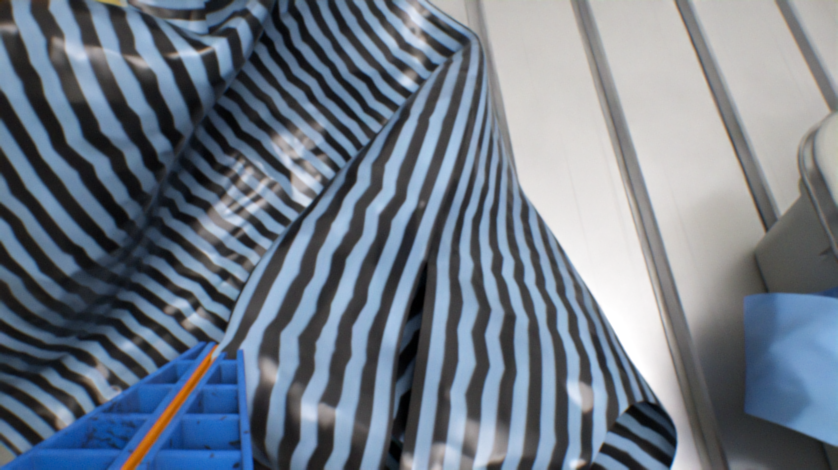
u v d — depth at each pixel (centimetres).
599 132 30.4
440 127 21.6
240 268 26.3
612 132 31.8
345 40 28.1
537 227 24.0
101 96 16.1
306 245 17.6
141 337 24.9
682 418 24.0
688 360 25.7
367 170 19.8
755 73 32.3
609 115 32.4
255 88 25.5
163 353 24.8
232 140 25.6
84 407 23.7
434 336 18.1
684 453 23.4
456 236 20.5
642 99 31.4
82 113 16.1
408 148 20.6
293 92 26.9
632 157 30.0
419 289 22.2
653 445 22.3
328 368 16.0
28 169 16.6
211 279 26.0
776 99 31.5
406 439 17.0
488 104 24.4
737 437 23.7
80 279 19.7
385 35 29.3
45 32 15.6
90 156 16.8
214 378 14.2
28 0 15.8
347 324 17.3
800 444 23.6
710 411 24.2
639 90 31.6
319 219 18.2
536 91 31.5
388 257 18.7
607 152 29.8
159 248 24.8
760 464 23.3
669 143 30.1
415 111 22.1
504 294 19.8
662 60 32.6
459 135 21.6
